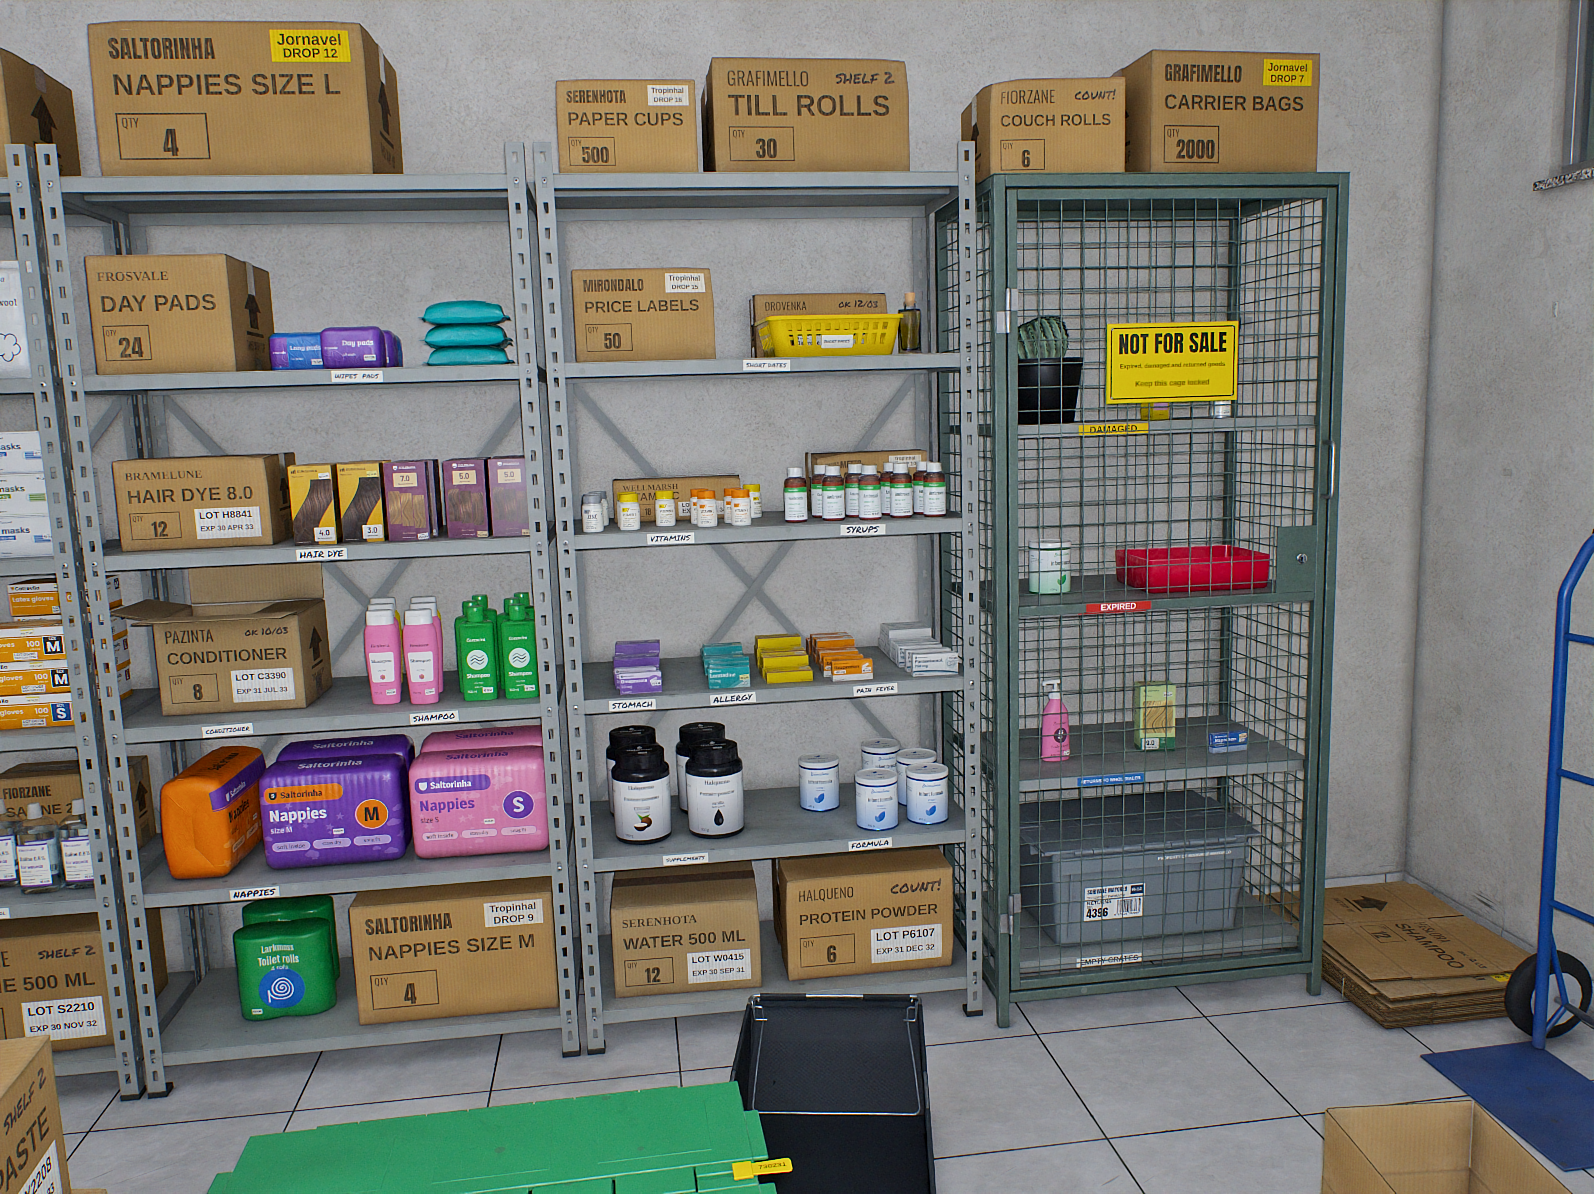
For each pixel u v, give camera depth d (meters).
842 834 2.765
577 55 2.819
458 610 2.963
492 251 2.855
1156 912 2.883
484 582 2.962
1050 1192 2.192
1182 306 3.086
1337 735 3.346
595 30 2.816
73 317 2.354
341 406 2.857
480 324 2.536
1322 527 2.712
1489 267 2.978
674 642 3.049
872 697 3.142
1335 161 3.110
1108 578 3.062
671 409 2.965
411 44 2.766
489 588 2.966
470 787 2.660
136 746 2.902
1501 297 2.943
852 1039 2.490
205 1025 2.703
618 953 2.754
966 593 2.687
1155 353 2.602
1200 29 3.013
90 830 2.497
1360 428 3.225
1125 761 2.851
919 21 2.916
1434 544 3.237
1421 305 3.199
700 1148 1.280
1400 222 3.158
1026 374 2.680
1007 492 2.608
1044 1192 2.193
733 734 3.104
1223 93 2.621
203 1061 2.601
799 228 2.946
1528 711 2.925
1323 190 2.600
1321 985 2.930
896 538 3.091
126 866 2.517
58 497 2.487
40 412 2.370
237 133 2.382
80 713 2.463
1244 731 2.907
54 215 2.697
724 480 2.830
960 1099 2.497
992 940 2.919
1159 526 3.185
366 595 2.927
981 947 2.815
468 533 2.569
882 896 2.830
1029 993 2.774
